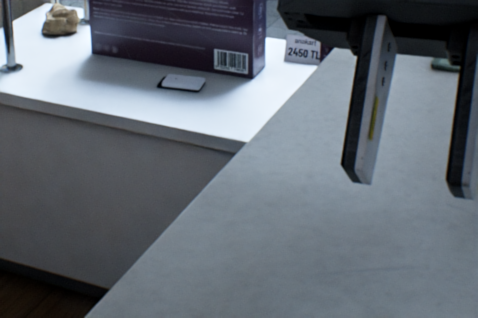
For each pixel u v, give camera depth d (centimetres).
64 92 176.0
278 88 175.8
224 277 41.1
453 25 38.3
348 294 39.9
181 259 42.4
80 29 204.8
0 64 188.4
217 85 177.5
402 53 42.2
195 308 39.3
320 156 50.6
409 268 41.5
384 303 39.3
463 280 40.6
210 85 177.6
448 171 36.1
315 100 56.8
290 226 44.6
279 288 40.4
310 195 47.1
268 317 38.7
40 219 184.7
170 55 185.0
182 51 183.6
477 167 37.4
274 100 171.3
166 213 171.0
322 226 44.6
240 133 160.0
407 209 45.8
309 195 47.1
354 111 37.8
